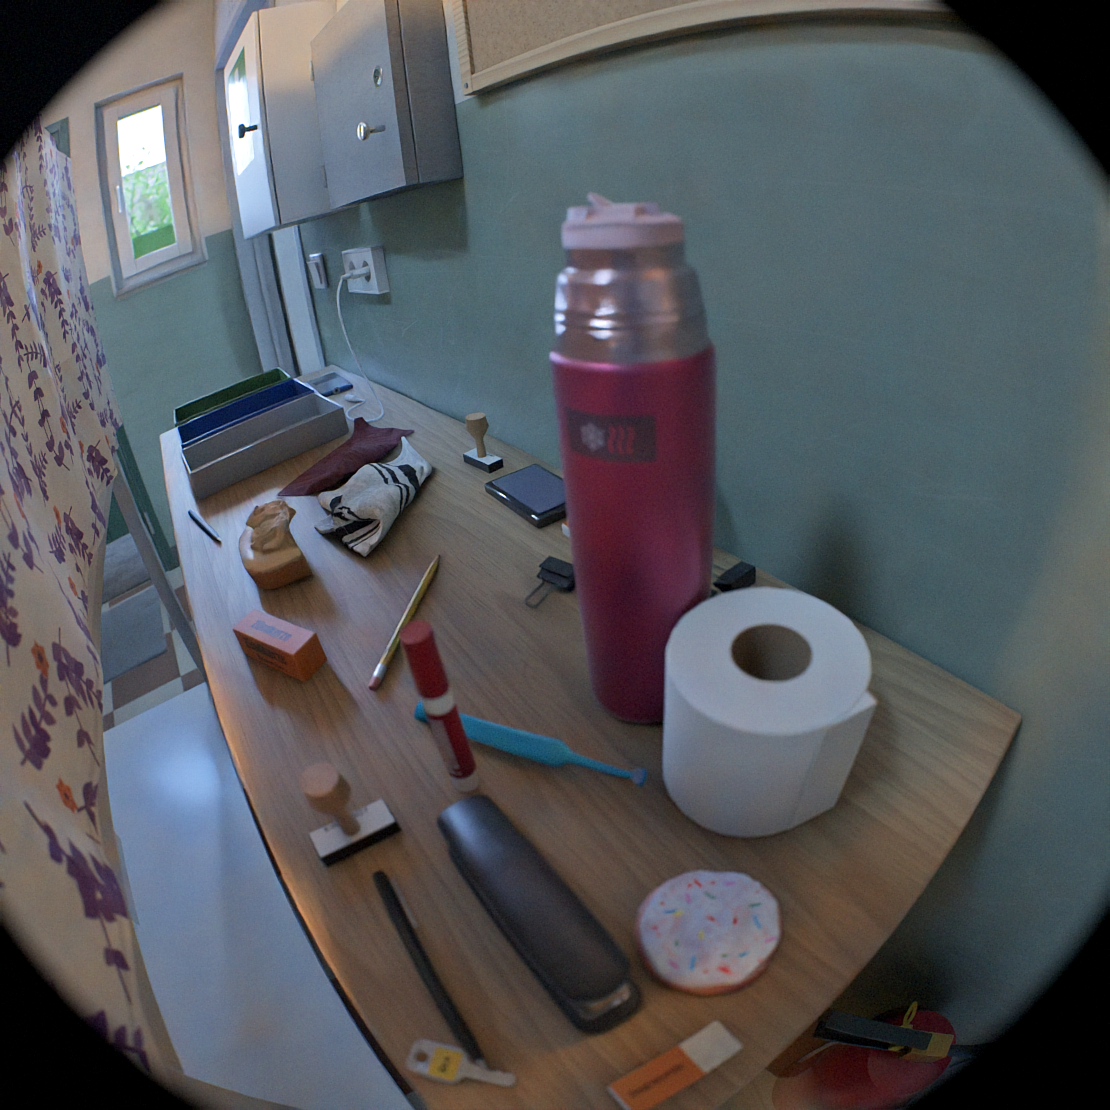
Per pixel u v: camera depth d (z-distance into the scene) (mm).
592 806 342
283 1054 593
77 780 257
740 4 256
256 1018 644
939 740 332
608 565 320
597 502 302
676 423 273
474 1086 195
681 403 269
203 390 2129
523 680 439
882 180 278
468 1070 202
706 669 294
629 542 307
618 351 258
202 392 2130
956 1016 440
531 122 495
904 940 505
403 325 927
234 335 2122
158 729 1217
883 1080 355
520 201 568
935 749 327
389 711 424
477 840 277
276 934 795
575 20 369
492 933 275
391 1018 229
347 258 961
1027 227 214
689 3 283
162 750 1160
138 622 1991
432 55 519
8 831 142
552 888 243
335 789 294
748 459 484
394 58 498
